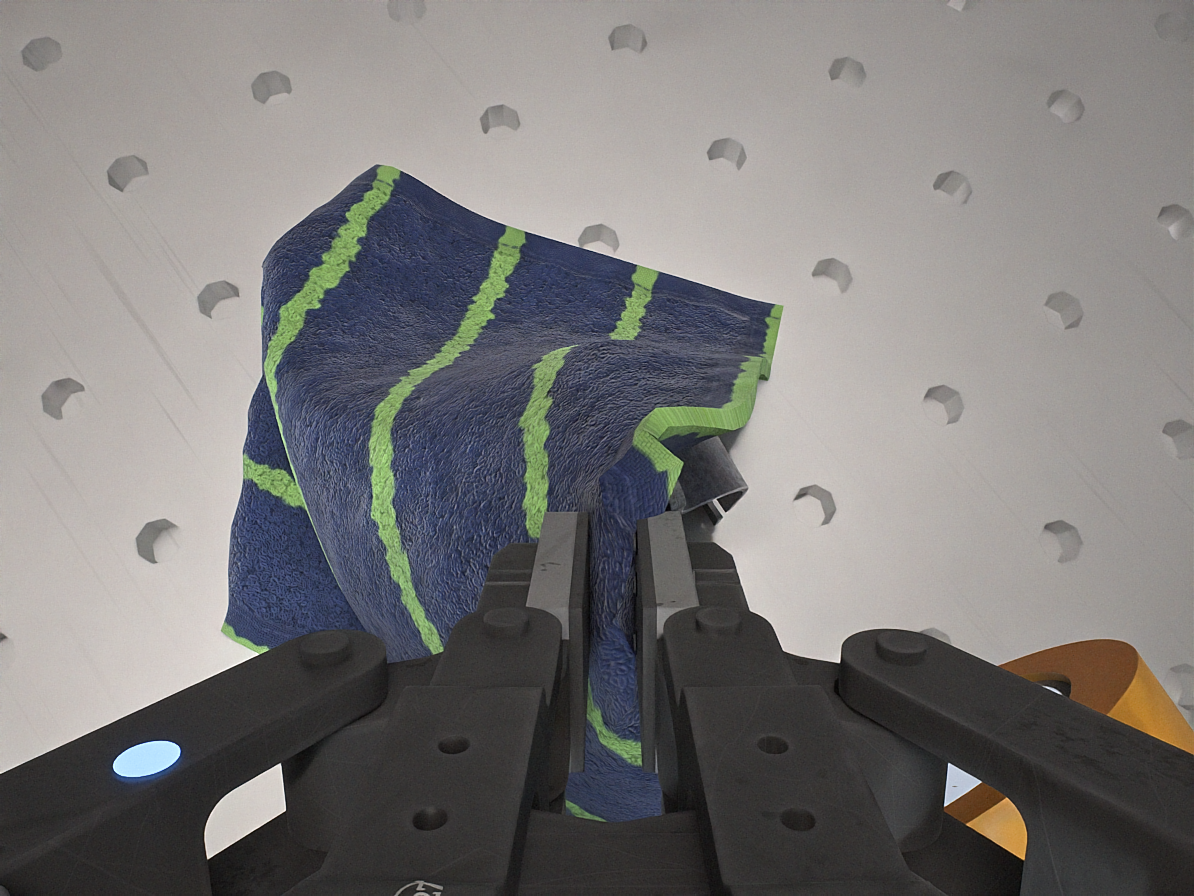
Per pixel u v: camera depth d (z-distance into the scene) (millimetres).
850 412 290
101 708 259
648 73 316
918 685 94
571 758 119
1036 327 300
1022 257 306
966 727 87
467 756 74
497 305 282
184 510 273
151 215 295
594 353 188
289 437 236
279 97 320
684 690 84
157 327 286
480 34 316
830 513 288
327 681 95
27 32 308
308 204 298
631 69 316
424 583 191
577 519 142
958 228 307
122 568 269
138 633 265
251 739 87
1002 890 94
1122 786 78
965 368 295
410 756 74
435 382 222
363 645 103
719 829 66
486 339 269
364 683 97
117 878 78
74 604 266
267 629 255
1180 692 286
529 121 309
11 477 273
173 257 292
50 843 73
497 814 68
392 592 202
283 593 258
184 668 263
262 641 255
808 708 80
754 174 308
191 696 93
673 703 94
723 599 125
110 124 302
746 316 288
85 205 295
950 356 296
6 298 286
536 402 186
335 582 262
